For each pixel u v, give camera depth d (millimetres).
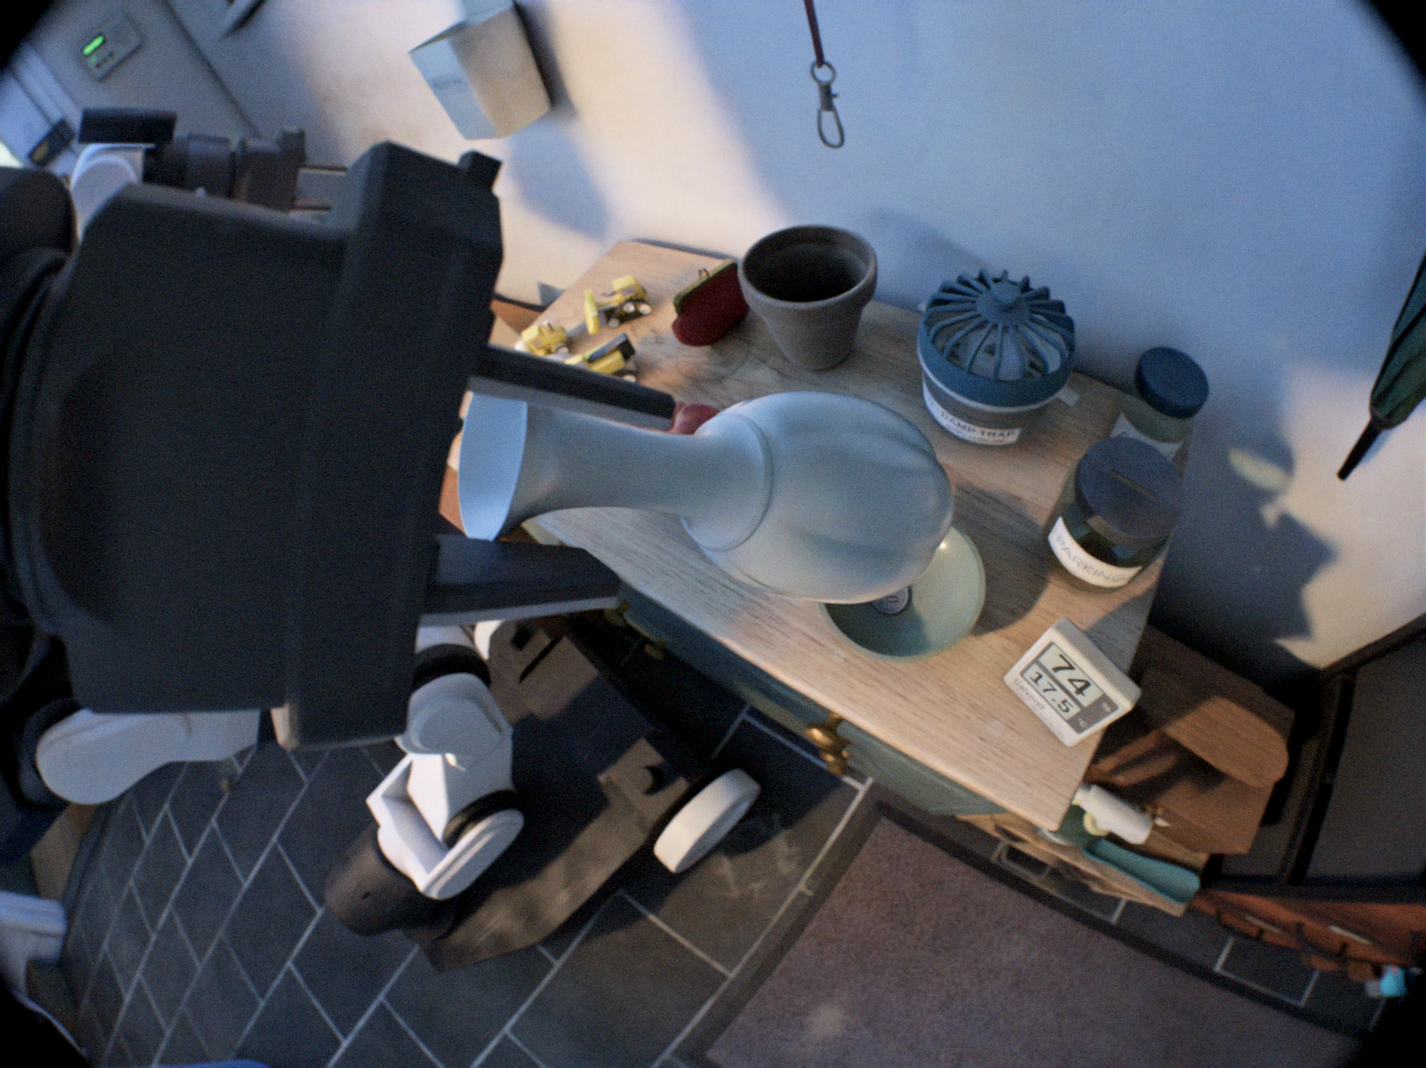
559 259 867
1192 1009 557
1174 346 374
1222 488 439
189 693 69
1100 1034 598
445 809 695
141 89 742
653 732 870
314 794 1156
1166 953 632
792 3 329
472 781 703
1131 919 688
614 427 167
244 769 1236
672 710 1081
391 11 510
